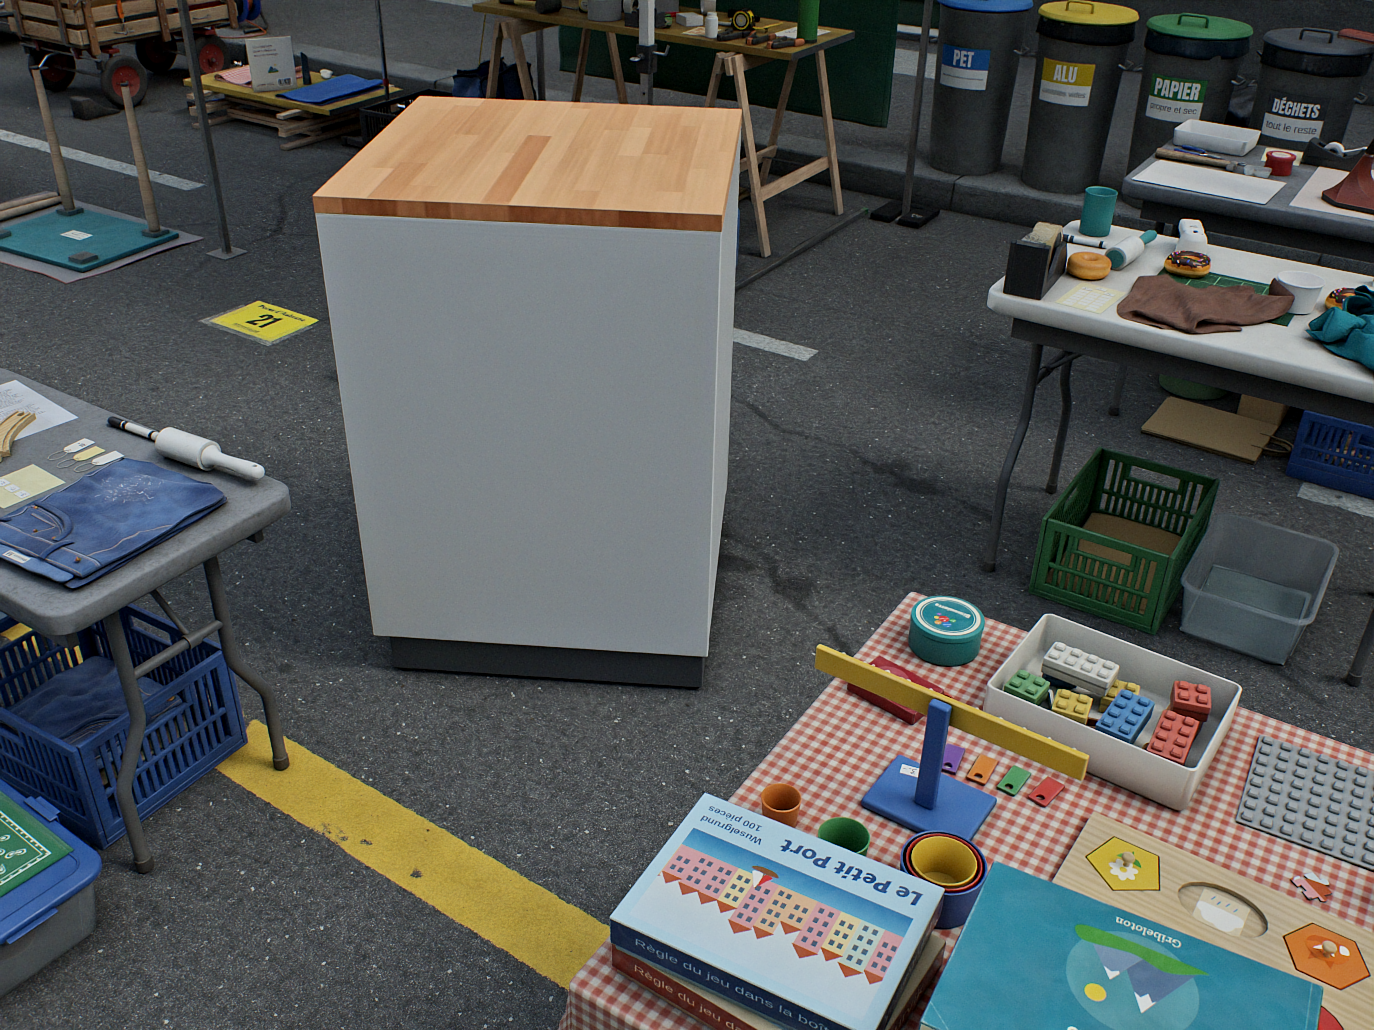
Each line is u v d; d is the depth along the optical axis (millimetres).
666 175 2313
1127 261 2820
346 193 2186
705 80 5580
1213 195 3322
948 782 1391
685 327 2246
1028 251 2640
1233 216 3314
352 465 2449
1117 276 2807
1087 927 1059
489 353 2302
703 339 2255
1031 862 1311
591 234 2170
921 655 1592
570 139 2501
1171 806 1376
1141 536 3163
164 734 2326
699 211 2144
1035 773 1425
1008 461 2960
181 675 2330
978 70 5212
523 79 5154
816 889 1162
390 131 2522
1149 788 1383
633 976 1164
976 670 1579
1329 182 3439
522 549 2520
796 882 1169
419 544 2533
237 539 2076
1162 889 1269
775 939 1113
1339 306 2627
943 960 1204
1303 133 4664
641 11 3388
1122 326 2583
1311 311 2643
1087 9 4949
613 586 2550
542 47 5981
